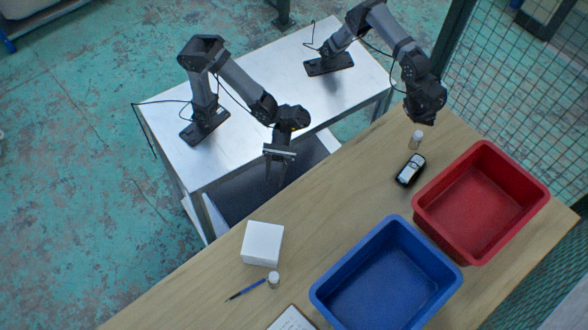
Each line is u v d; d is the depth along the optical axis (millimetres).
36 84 2843
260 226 1383
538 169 2635
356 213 1503
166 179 2553
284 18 3061
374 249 1440
